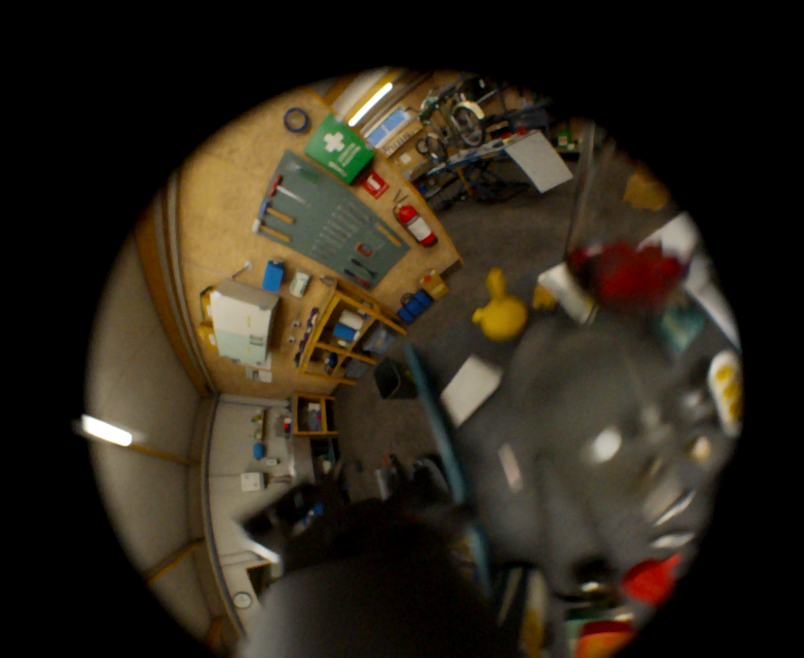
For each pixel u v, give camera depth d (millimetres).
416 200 562
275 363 1551
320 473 2310
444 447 214
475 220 1088
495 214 897
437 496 83
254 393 1806
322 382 2379
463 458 233
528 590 64
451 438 234
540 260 681
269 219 326
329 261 840
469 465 225
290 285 864
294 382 2068
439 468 973
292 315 1135
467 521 64
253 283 647
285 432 1951
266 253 521
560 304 143
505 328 191
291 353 1555
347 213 534
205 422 991
